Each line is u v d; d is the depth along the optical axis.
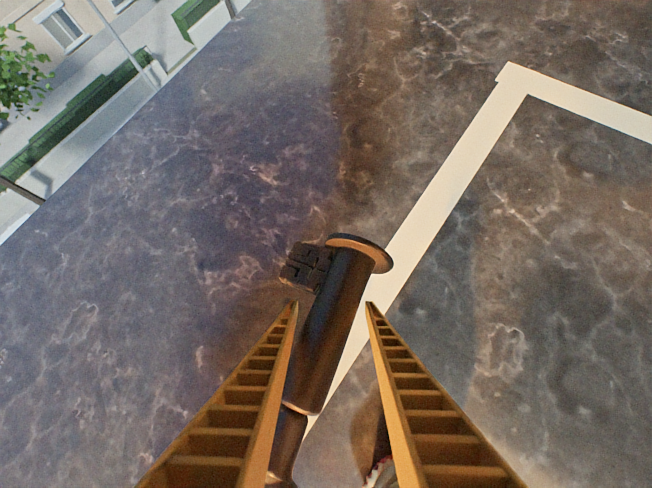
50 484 0.280
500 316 0.285
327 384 0.140
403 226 0.323
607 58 0.364
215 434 0.078
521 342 0.276
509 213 0.316
